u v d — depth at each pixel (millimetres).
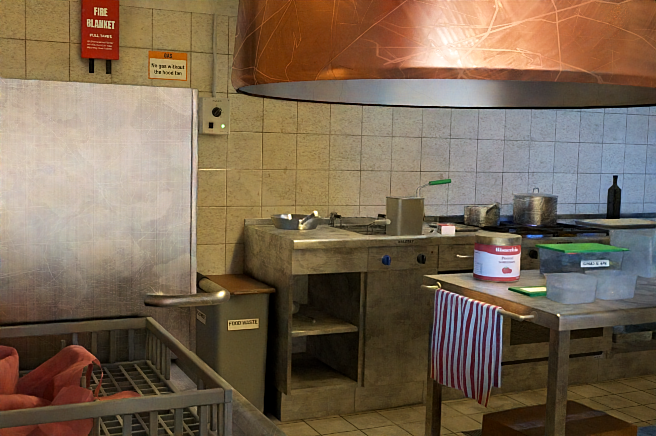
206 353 3984
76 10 3921
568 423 2655
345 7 243
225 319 3851
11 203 1468
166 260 1599
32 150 1475
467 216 4734
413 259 4051
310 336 4534
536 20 229
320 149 4533
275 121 4405
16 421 1011
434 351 2643
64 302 1524
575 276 2818
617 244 4598
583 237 4501
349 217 4604
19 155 1467
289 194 4480
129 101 1539
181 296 1582
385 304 4014
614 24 234
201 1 4173
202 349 4046
